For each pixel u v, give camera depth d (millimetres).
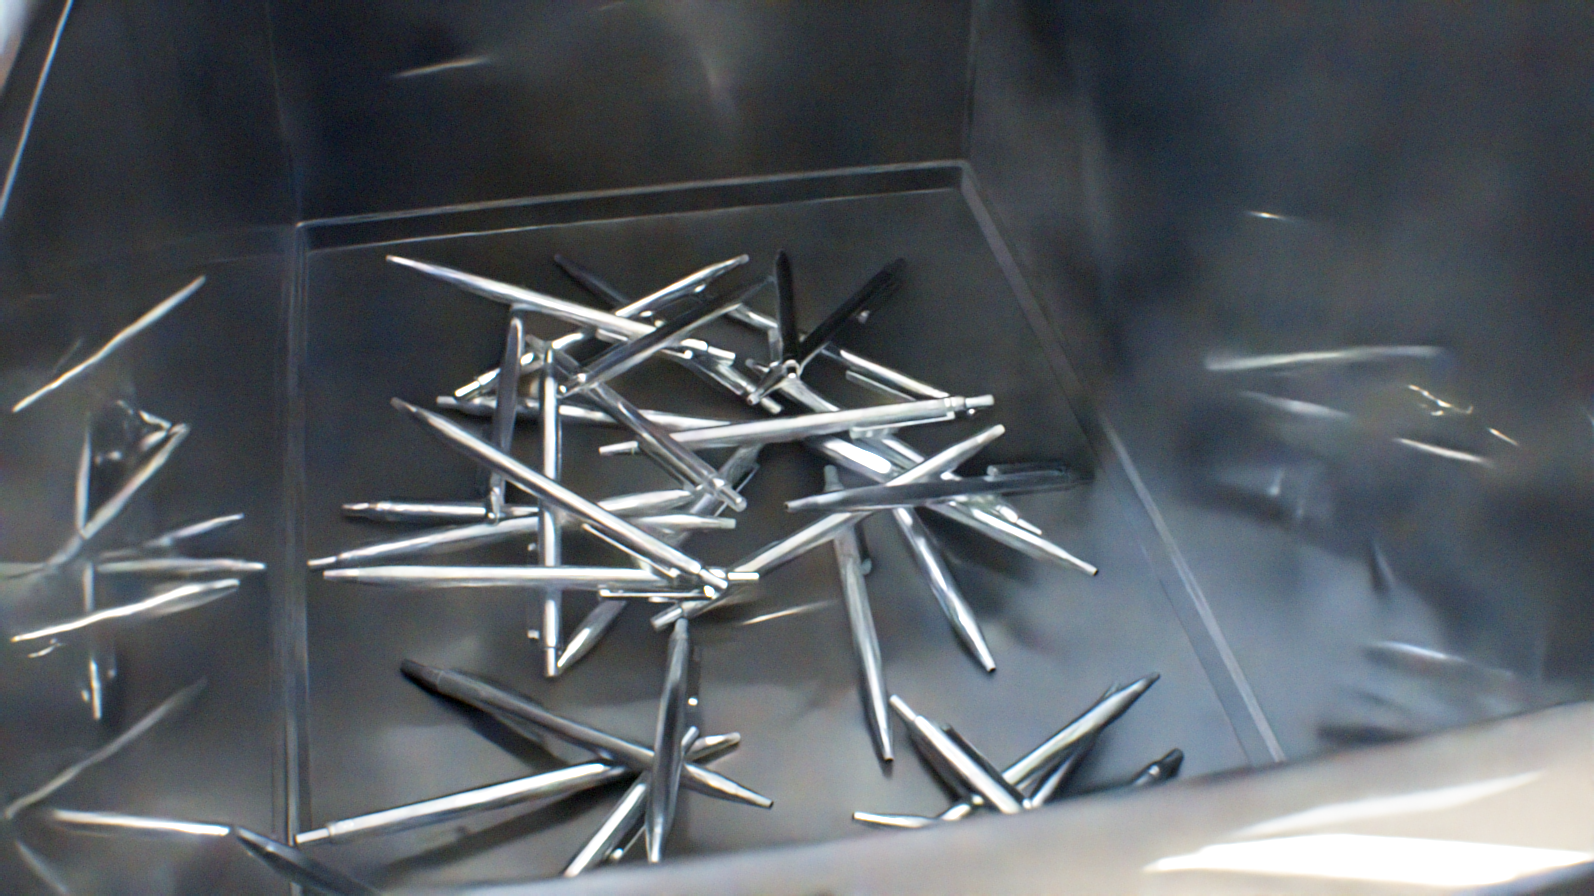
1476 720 423
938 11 766
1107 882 153
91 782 261
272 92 688
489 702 552
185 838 326
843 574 611
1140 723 573
